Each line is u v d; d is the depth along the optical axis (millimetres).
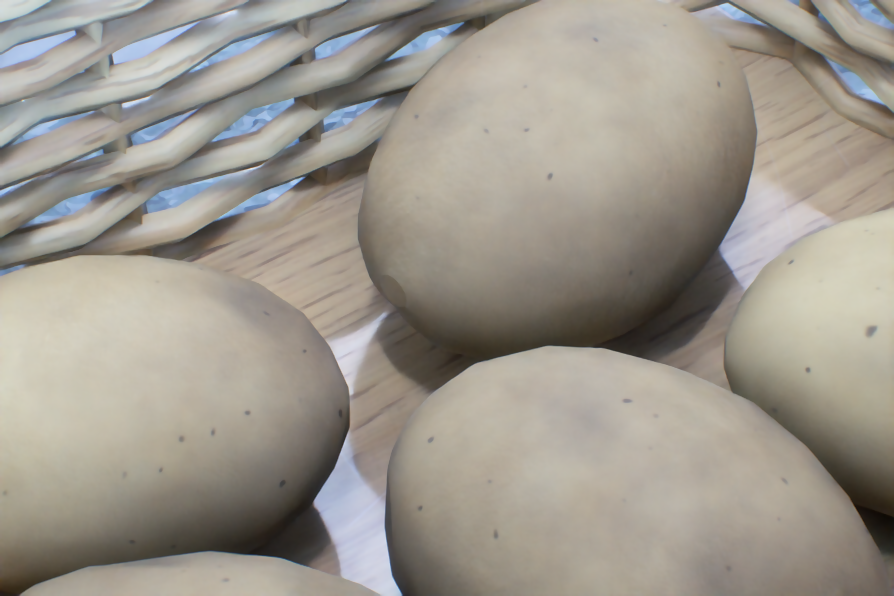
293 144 501
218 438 376
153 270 396
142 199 447
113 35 427
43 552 373
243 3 435
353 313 451
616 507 344
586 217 405
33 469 371
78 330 380
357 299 454
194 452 375
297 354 389
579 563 342
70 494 370
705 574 340
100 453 371
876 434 384
